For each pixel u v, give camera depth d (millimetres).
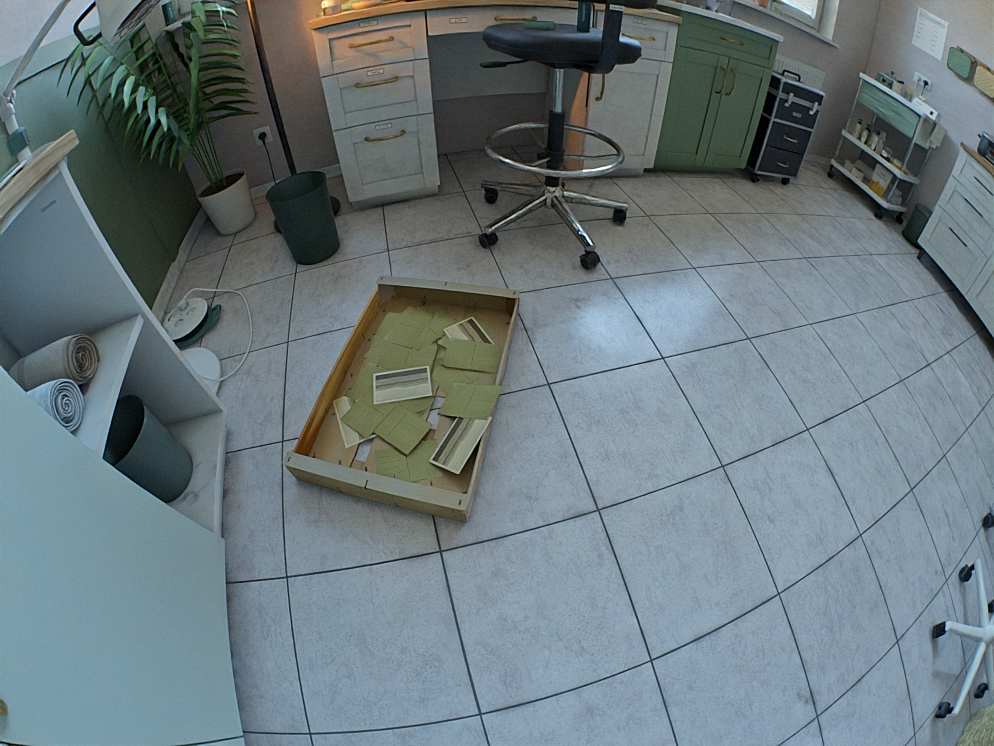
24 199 264
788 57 1399
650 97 1301
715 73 1241
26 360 421
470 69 1443
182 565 532
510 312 1120
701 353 1049
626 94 1283
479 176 1646
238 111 1123
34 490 265
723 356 1041
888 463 803
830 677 524
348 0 1103
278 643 654
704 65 1214
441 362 1041
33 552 236
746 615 651
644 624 670
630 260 1284
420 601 717
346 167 1309
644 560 745
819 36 1264
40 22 296
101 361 524
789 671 559
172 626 445
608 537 780
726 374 1005
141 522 462
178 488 720
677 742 520
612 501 824
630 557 752
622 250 1316
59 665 203
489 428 903
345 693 606
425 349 1054
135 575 408
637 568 737
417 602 716
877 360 1023
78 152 699
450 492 764
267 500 837
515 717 583
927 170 1332
